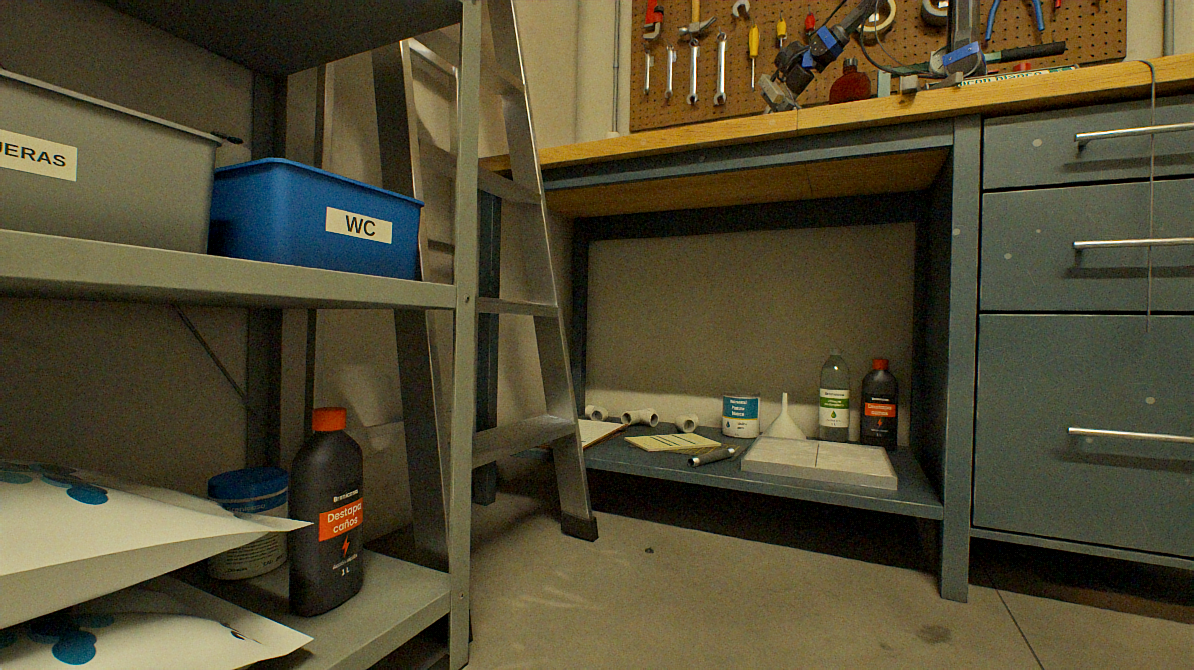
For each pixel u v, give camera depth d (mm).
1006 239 879
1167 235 791
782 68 1329
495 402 1375
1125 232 812
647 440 1380
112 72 703
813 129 992
